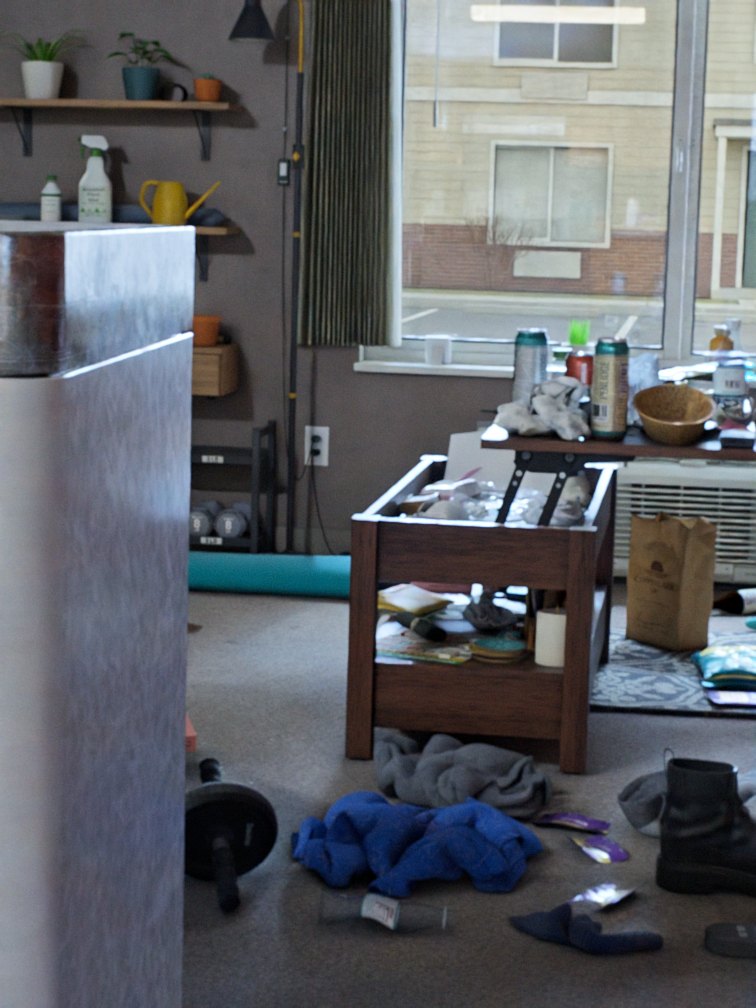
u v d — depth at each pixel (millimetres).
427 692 3913
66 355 1835
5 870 1851
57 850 1884
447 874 3204
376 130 5990
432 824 3285
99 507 1998
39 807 1857
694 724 4302
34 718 1842
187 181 6134
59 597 1852
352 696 3924
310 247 6084
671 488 5822
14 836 1849
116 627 2102
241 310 6162
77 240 1859
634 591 5083
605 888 3233
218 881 3093
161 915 2426
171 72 6098
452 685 3904
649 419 3786
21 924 1862
